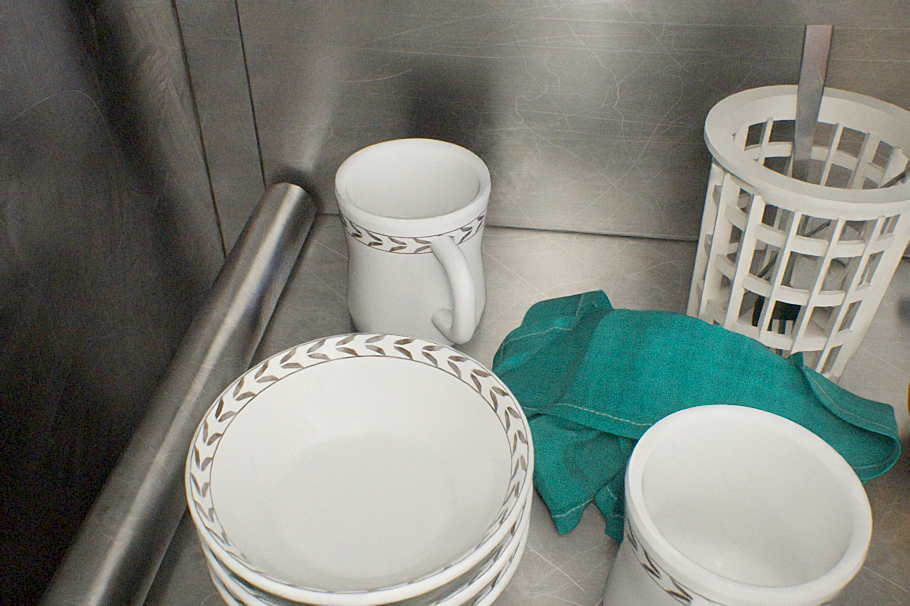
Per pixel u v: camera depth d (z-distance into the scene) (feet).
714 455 1.139
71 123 1.521
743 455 1.131
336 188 1.507
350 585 1.033
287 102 1.808
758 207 1.315
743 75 1.647
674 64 1.651
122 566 1.180
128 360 1.808
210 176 2.160
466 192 1.623
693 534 1.245
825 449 1.057
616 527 1.289
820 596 0.916
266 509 1.142
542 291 1.769
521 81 1.712
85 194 1.586
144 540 1.222
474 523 1.092
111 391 1.746
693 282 1.554
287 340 1.655
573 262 1.844
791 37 1.590
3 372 1.385
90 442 1.679
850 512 1.002
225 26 1.897
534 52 1.671
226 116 2.039
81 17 1.525
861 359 1.616
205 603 1.231
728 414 1.106
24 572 1.491
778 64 1.625
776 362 1.413
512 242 1.899
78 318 1.598
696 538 1.248
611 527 1.292
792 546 1.130
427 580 0.952
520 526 1.070
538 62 1.683
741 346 1.409
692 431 1.109
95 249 1.638
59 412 1.560
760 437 1.107
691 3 1.575
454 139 1.812
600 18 1.614
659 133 1.744
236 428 1.168
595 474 1.358
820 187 1.245
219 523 1.038
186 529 1.327
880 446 1.387
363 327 1.629
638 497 1.001
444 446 1.223
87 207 1.597
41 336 1.483
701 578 0.925
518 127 1.776
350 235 1.523
